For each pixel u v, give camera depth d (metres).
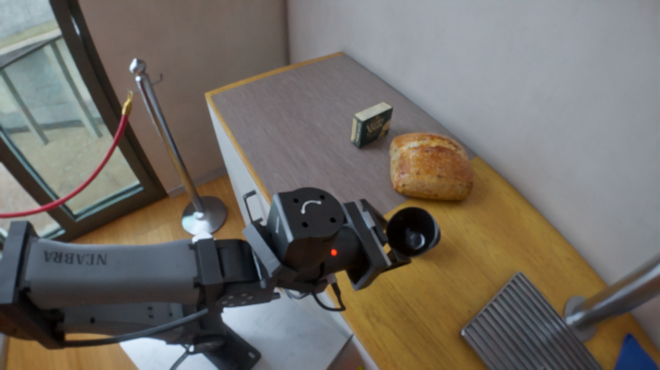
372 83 0.960
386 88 0.943
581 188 0.510
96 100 1.098
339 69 1.014
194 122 1.493
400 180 0.623
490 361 0.408
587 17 0.366
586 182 0.495
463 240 0.588
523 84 0.555
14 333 0.189
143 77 0.942
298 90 0.922
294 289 0.335
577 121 0.472
